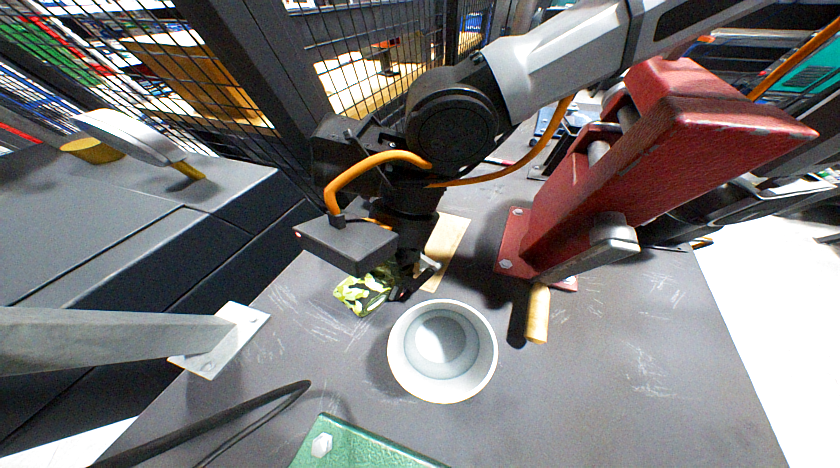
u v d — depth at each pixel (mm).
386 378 236
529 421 212
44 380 260
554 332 266
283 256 534
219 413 117
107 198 372
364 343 258
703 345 256
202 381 234
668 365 242
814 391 847
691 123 108
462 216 397
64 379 274
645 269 323
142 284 310
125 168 441
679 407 219
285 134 459
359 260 138
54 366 146
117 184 406
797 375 882
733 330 995
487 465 193
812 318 1029
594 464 193
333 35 514
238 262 432
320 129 138
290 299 295
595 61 100
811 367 899
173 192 390
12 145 1358
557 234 235
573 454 197
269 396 146
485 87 114
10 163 445
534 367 242
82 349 155
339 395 226
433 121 115
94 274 281
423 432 207
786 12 2162
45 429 275
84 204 362
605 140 256
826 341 964
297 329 269
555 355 249
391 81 876
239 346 252
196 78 563
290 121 406
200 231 353
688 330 267
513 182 463
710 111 114
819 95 1467
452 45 973
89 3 1373
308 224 159
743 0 83
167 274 333
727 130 106
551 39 97
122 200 368
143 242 315
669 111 119
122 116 300
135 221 336
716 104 120
